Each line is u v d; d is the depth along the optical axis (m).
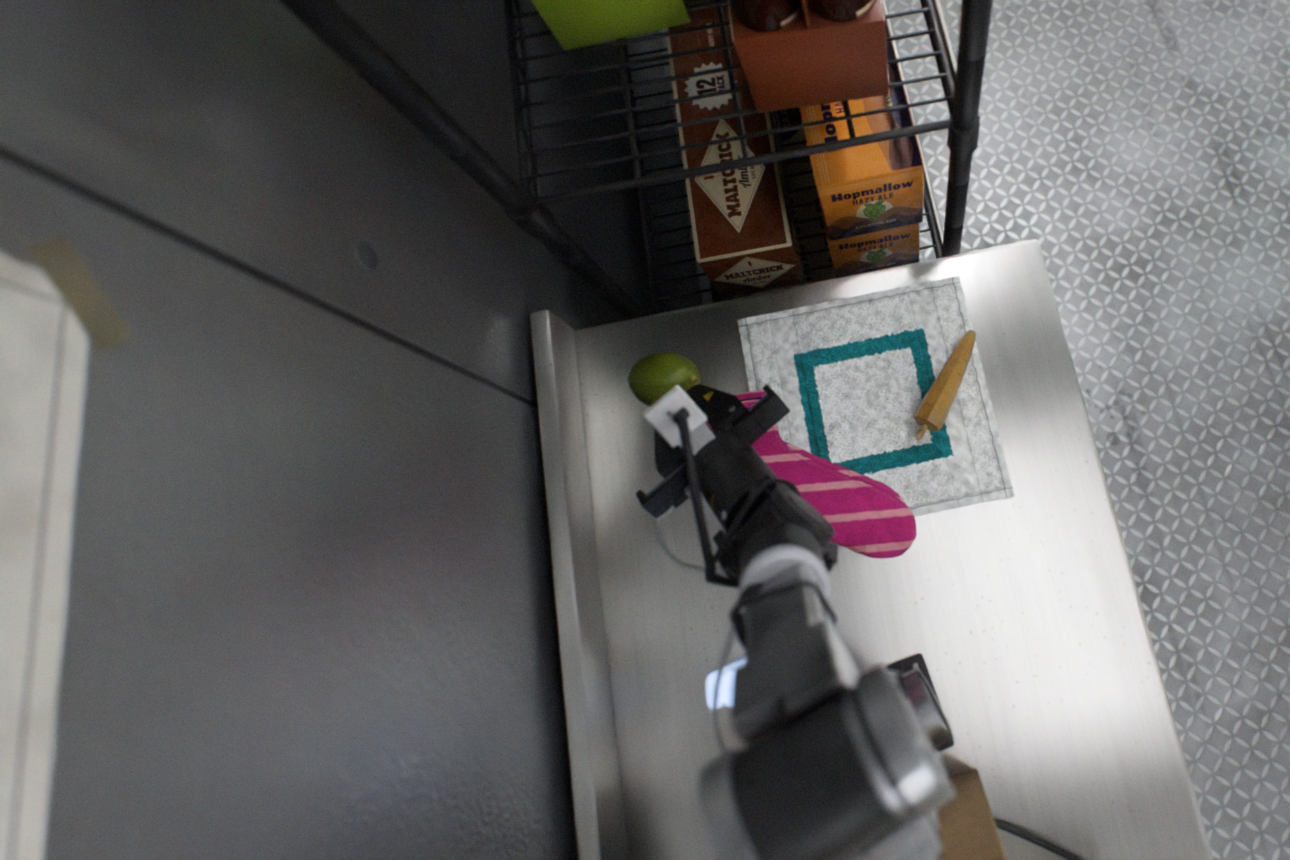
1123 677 0.718
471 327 0.659
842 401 0.785
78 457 0.318
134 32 0.387
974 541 0.752
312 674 0.414
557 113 0.991
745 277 1.025
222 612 0.368
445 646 0.533
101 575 0.317
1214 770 1.485
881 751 0.303
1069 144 1.847
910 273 0.826
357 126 0.557
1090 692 0.715
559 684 0.682
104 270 0.345
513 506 0.667
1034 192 1.814
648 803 0.692
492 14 0.847
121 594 0.323
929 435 0.775
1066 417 0.784
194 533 0.362
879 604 0.736
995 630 0.730
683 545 0.752
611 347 0.806
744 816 0.298
